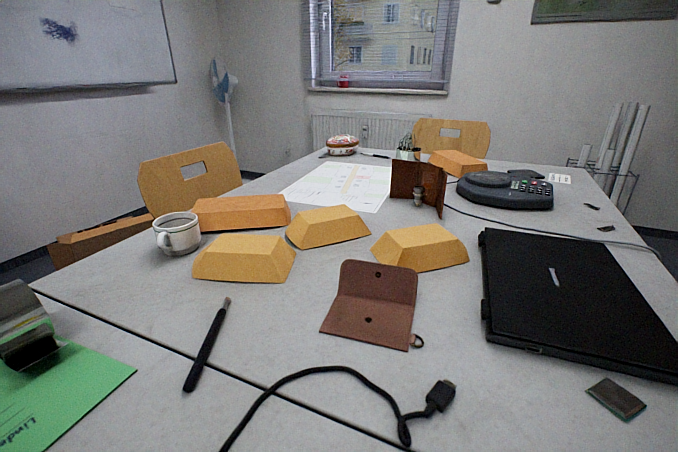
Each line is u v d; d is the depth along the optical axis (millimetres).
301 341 439
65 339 438
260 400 356
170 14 2575
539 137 2346
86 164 2210
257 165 3455
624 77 2042
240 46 3009
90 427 335
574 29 2050
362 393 369
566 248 612
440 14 2396
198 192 1122
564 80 2166
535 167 1192
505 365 404
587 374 392
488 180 914
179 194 1060
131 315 485
